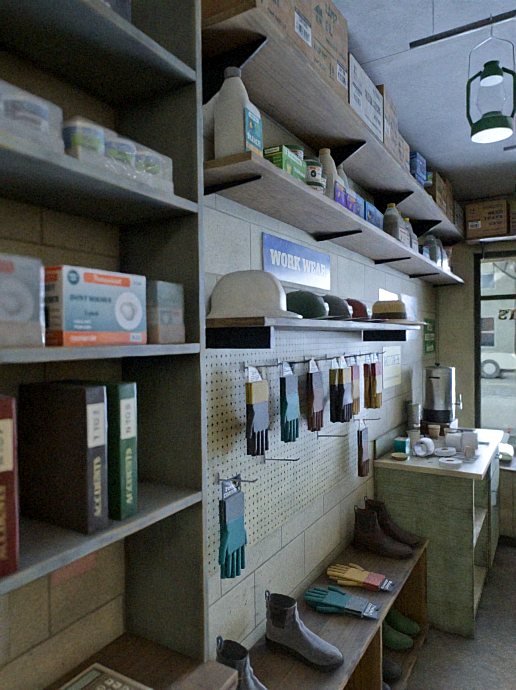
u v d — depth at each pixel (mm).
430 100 2459
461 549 2638
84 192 894
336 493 2376
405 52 2035
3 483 683
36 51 930
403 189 2733
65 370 1047
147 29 1113
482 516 3046
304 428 2011
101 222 1131
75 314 796
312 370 1959
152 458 1134
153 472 1133
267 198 1570
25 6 804
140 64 979
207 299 1481
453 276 3793
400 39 1949
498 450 3664
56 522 867
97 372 1121
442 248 3742
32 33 876
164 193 958
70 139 823
